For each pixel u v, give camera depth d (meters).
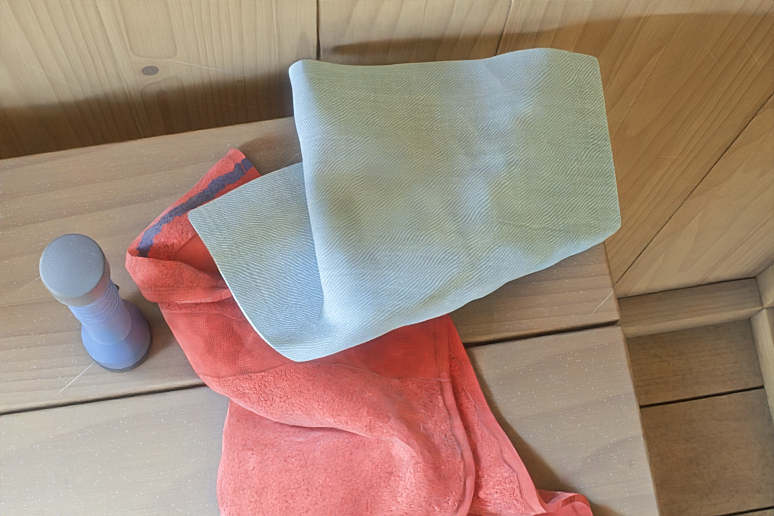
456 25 0.788
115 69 0.778
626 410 0.720
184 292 0.706
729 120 1.024
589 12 0.794
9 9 0.688
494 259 0.718
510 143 0.745
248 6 0.724
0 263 0.748
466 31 0.798
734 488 1.574
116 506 0.710
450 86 0.774
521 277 0.741
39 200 0.758
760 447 1.587
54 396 0.727
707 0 0.803
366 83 0.774
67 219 0.754
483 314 0.736
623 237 1.318
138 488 0.712
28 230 0.753
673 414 1.600
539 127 0.757
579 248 0.739
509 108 0.757
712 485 1.575
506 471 0.687
